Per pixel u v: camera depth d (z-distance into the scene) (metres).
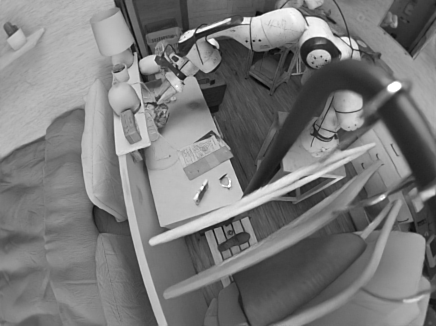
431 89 0.879
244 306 0.223
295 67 2.275
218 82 1.377
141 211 0.659
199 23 2.090
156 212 0.875
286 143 0.211
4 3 0.281
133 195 0.628
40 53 0.619
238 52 2.361
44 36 0.559
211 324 0.409
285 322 0.159
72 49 0.711
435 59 0.734
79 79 0.891
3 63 0.429
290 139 0.201
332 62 0.107
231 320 0.375
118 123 0.694
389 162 1.260
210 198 0.837
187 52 0.559
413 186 1.167
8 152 1.009
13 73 0.597
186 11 1.946
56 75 0.784
